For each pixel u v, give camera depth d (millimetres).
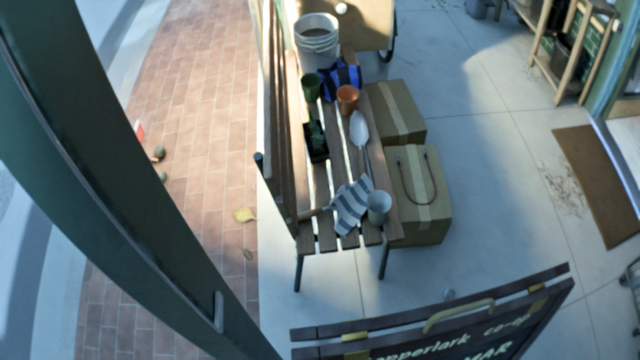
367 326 502
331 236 1115
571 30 1946
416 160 1553
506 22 2612
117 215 260
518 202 1619
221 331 473
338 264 1550
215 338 539
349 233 1115
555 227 1504
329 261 1562
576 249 1411
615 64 1526
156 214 337
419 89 2139
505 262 1451
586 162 1688
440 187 1462
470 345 532
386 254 1295
